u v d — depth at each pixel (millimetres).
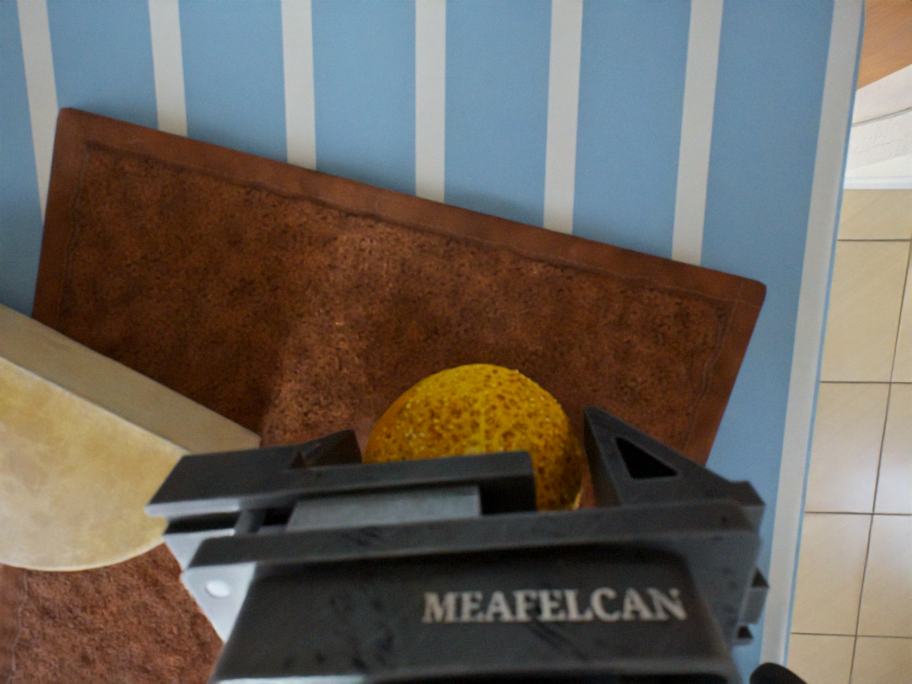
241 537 95
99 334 173
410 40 160
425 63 160
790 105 159
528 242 163
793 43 156
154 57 163
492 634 75
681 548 82
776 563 181
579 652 71
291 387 173
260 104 164
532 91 161
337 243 166
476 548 84
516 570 84
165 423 153
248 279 168
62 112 163
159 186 165
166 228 167
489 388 145
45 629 190
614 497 124
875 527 1088
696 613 74
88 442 147
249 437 169
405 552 86
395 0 158
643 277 164
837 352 1037
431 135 164
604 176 164
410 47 160
